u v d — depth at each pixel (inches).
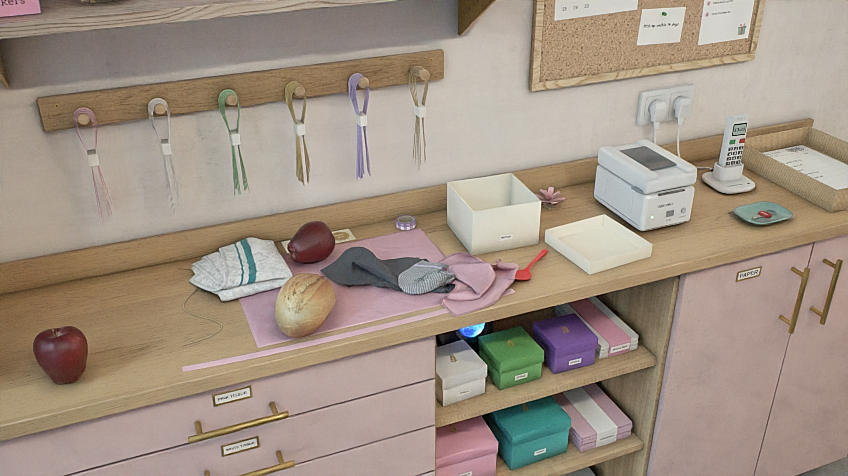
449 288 60.23
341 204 67.72
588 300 76.38
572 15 68.13
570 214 70.96
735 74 78.59
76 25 46.54
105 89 56.73
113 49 56.00
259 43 59.66
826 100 85.00
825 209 71.31
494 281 60.73
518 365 66.54
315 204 67.44
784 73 80.99
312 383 55.87
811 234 67.96
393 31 63.22
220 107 58.86
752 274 68.61
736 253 65.41
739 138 73.67
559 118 72.98
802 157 80.80
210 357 53.09
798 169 78.20
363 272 61.95
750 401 76.98
